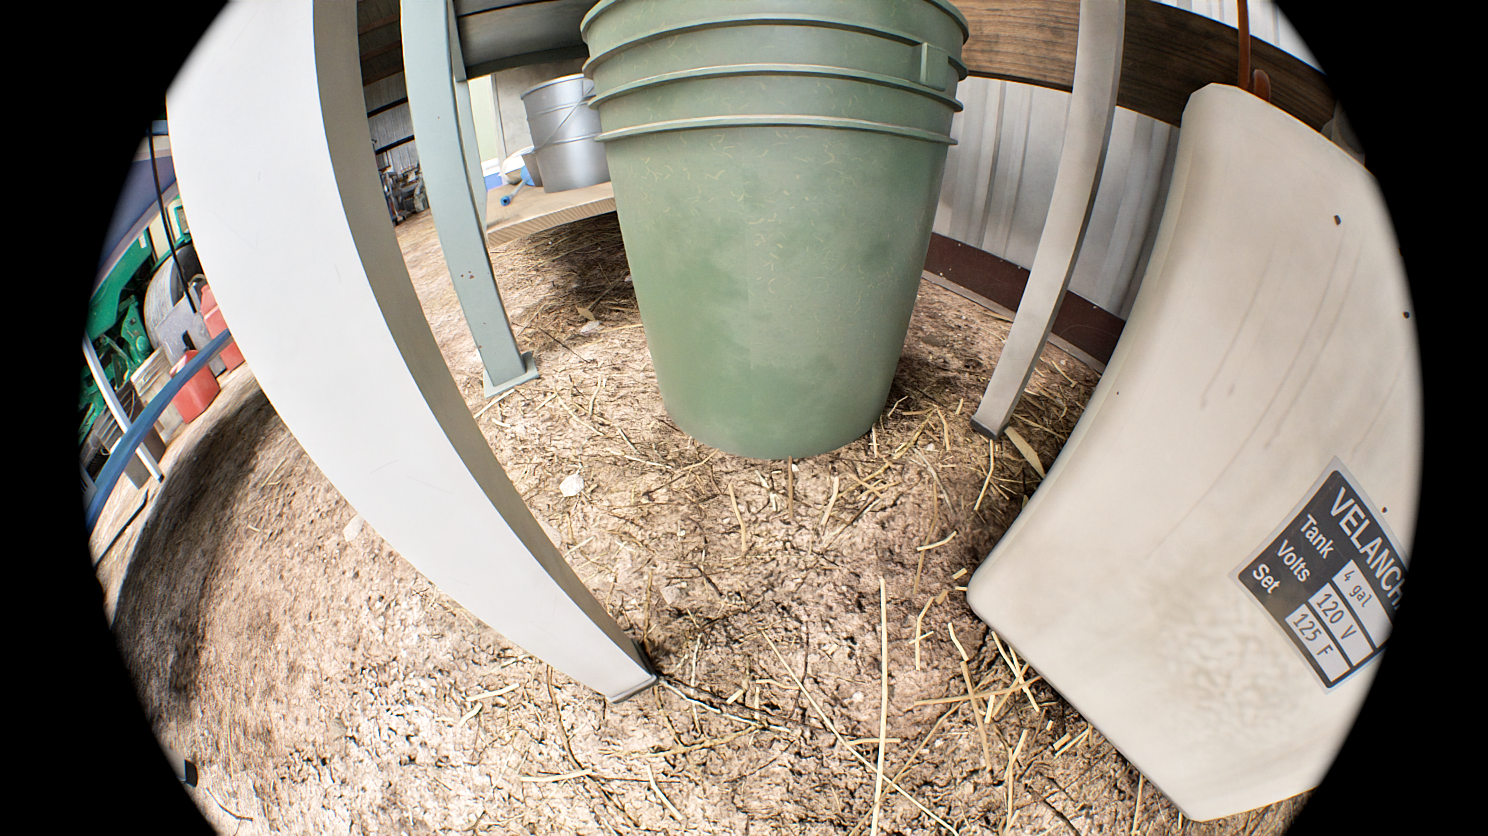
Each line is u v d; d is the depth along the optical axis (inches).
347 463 2.02
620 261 31.99
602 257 33.45
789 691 8.37
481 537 3.25
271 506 11.19
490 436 15.45
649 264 10.64
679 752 7.18
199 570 6.40
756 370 11.57
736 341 10.98
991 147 20.39
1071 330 20.58
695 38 5.58
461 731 6.68
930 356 19.27
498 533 3.36
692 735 7.52
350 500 2.15
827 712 7.90
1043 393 16.79
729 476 13.74
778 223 8.45
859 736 7.35
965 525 11.77
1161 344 3.58
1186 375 3.32
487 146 68.68
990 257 23.75
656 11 5.25
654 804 6.13
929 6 4.98
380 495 2.34
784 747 7.28
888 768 6.65
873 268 9.66
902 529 11.85
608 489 13.32
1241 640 2.51
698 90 6.46
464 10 14.99
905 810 5.76
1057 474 6.16
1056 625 6.62
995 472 13.39
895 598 10.12
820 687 8.40
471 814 4.97
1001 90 16.98
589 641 5.57
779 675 8.70
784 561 11.23
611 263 31.78
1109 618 5.32
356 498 2.19
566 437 15.34
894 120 6.93
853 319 10.64
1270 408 2.13
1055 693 7.17
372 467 2.20
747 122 6.62
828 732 7.51
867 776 6.56
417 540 2.78
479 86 57.60
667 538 11.87
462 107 33.04
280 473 13.09
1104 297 18.28
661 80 6.25
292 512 11.18
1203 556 3.40
